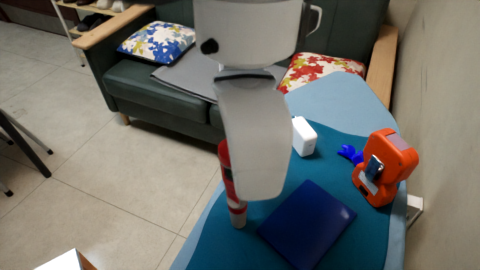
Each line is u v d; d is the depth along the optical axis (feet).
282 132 0.691
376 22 4.122
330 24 4.365
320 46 4.601
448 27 2.329
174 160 5.239
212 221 1.511
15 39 8.525
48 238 4.246
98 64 4.753
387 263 1.358
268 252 1.400
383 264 1.352
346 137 1.924
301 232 1.442
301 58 4.436
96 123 5.957
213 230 1.479
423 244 1.539
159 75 4.522
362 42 4.321
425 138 2.041
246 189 0.744
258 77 0.899
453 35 2.139
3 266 4.009
